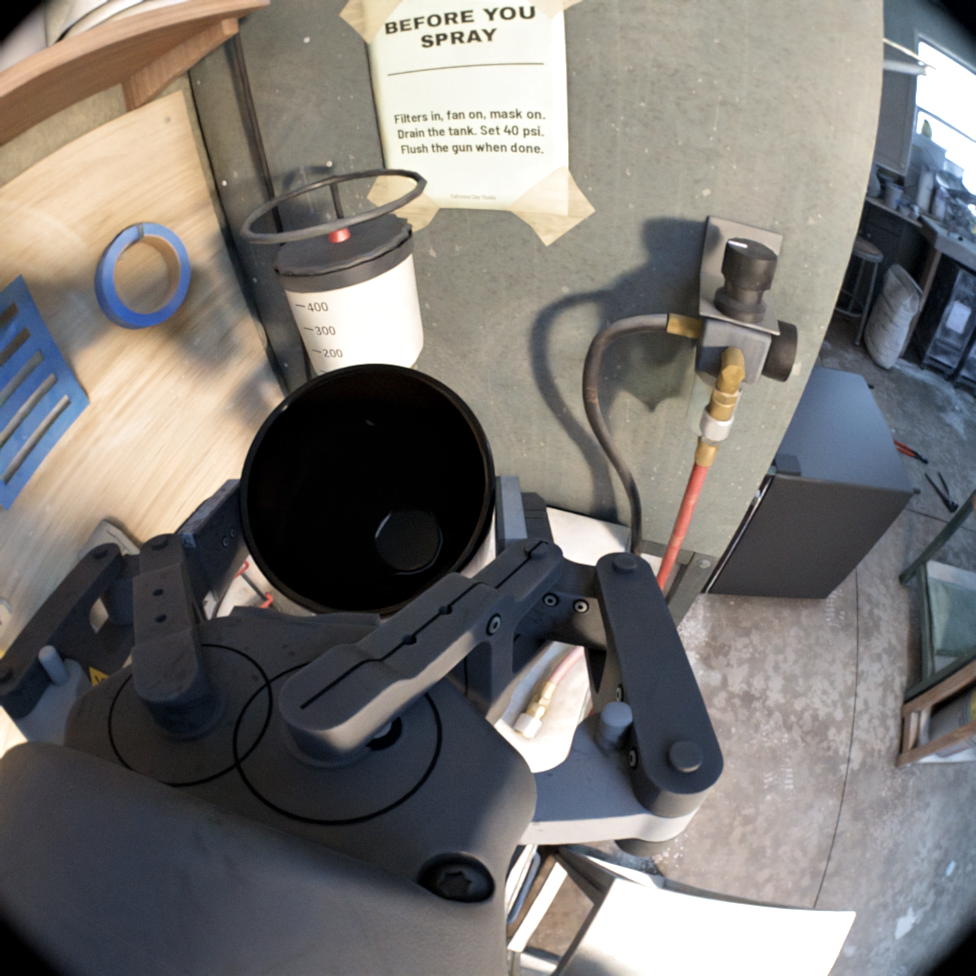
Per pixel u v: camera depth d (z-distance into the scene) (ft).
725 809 3.376
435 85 0.956
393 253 0.855
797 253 0.978
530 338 1.524
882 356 6.890
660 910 1.053
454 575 0.296
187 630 0.228
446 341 1.652
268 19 0.825
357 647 0.235
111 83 0.725
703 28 0.637
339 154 1.195
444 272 1.436
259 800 0.167
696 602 4.761
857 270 7.640
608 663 0.276
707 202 0.989
